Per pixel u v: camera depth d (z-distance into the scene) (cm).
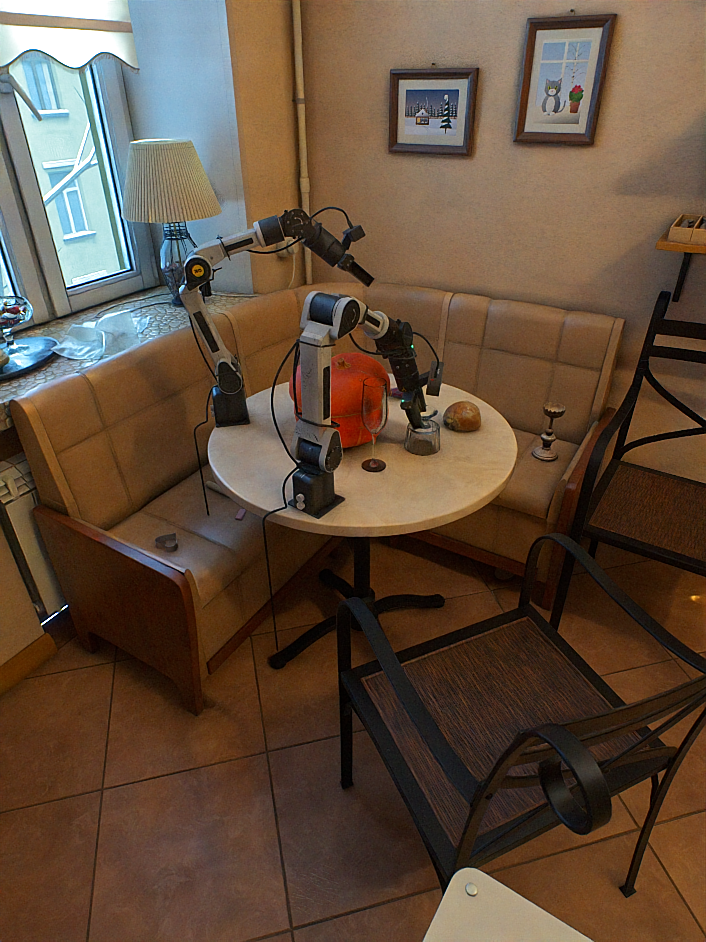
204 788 154.6
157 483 186.1
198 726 169.5
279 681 182.0
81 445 161.9
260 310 211.9
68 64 176.2
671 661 186.9
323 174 229.5
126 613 163.5
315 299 113.8
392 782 155.5
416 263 227.0
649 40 162.4
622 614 203.5
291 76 212.4
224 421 162.0
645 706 70.6
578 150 182.9
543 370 208.2
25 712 173.7
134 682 182.1
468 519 202.6
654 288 189.8
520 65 180.3
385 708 123.0
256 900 133.3
